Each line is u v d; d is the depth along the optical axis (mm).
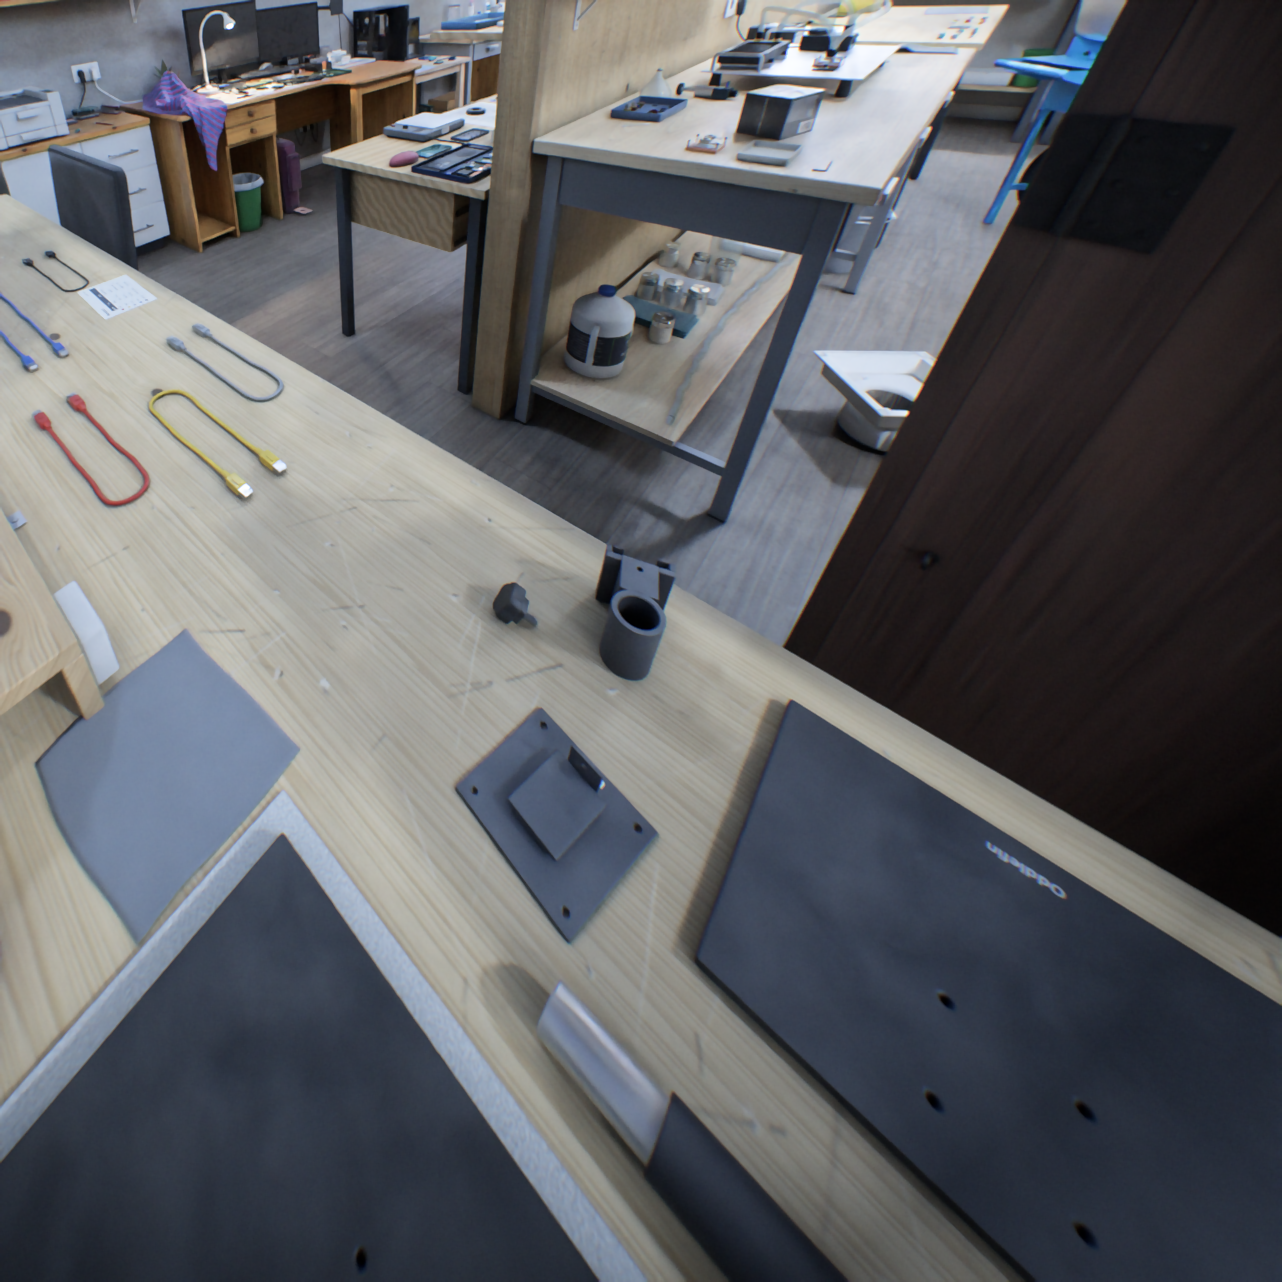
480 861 393
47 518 680
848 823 385
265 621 550
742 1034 322
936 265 2588
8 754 472
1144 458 454
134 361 945
